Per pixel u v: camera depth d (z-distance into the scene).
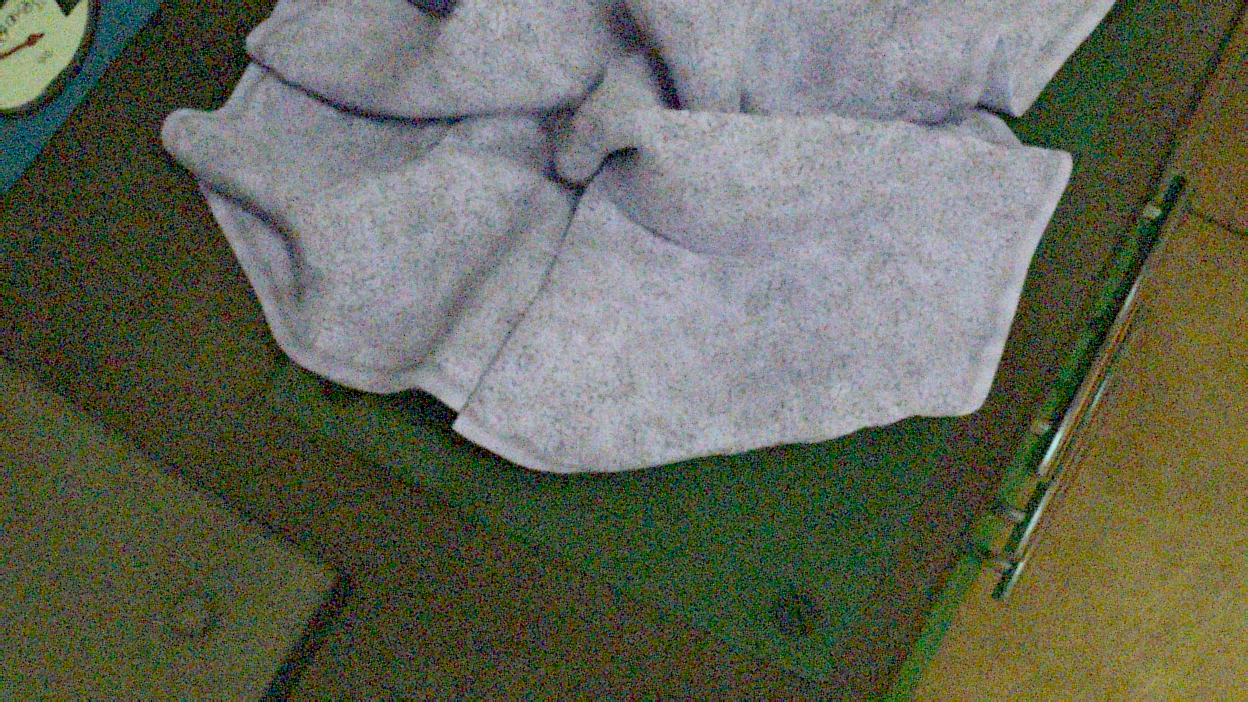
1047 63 0.651
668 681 0.573
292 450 0.606
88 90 0.658
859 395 0.586
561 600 0.585
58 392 0.590
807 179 0.592
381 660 0.574
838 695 0.572
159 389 0.615
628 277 0.600
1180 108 0.669
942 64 0.618
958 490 0.604
